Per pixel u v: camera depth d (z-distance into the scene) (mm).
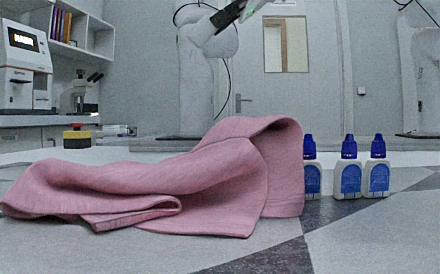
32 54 1271
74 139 931
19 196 227
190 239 217
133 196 273
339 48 2556
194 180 273
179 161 358
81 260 170
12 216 231
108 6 2805
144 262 176
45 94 1368
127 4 2773
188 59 857
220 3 2629
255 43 2687
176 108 2737
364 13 2450
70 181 269
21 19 1718
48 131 1237
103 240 207
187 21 923
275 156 291
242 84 2719
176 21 951
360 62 2480
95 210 241
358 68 2485
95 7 2673
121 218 230
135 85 2787
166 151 847
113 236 216
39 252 172
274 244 204
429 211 238
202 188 277
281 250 193
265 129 320
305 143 317
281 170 284
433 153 664
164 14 2721
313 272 159
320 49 2603
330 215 261
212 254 191
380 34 2436
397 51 2418
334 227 230
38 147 1167
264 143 302
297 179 268
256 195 286
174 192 271
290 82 2656
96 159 678
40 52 1340
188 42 847
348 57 2483
